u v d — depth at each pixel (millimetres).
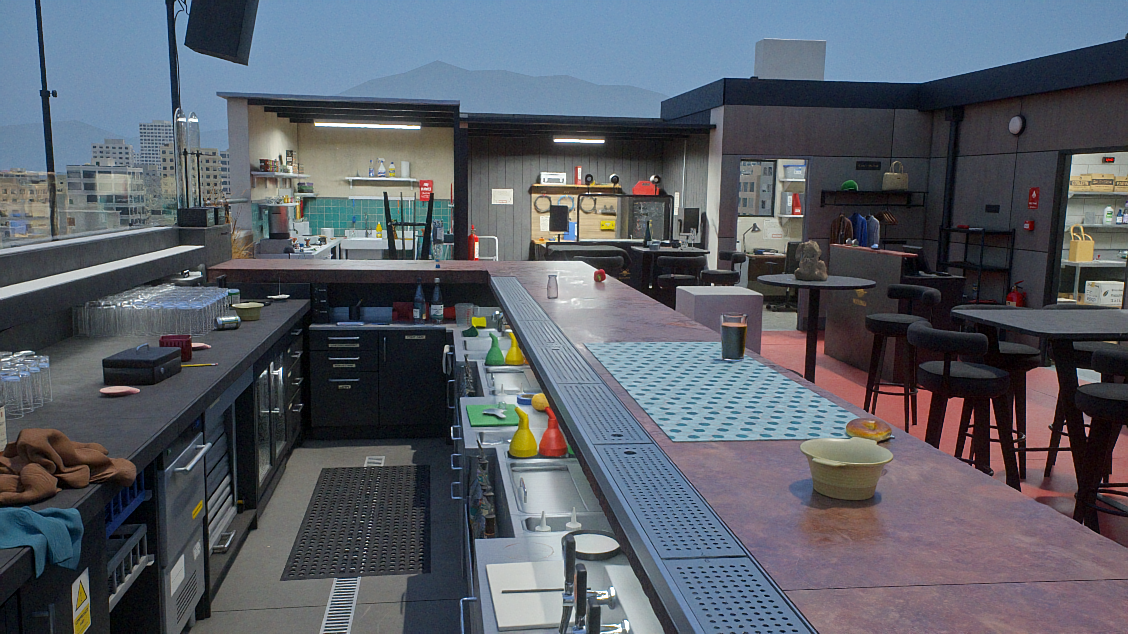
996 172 9326
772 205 13279
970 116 9778
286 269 5644
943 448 5840
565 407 2237
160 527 2861
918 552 1372
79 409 2876
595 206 12791
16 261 3419
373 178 12180
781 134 10279
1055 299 8607
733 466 1774
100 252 4248
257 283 5606
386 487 4869
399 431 5829
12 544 1817
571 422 2136
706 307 6697
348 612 3470
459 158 9360
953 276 7789
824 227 10511
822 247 10543
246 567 3854
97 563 2286
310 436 5840
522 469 2925
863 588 1243
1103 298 9987
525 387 4136
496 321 5920
